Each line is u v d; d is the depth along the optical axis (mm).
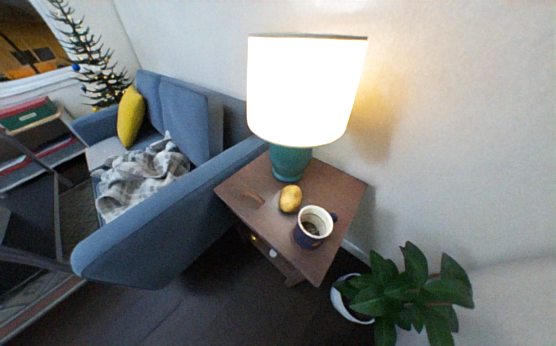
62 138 1329
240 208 449
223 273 781
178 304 676
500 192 282
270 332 607
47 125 1295
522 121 212
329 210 439
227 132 697
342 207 445
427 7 227
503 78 206
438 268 501
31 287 653
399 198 481
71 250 822
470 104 258
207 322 631
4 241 633
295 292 717
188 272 781
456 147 310
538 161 219
